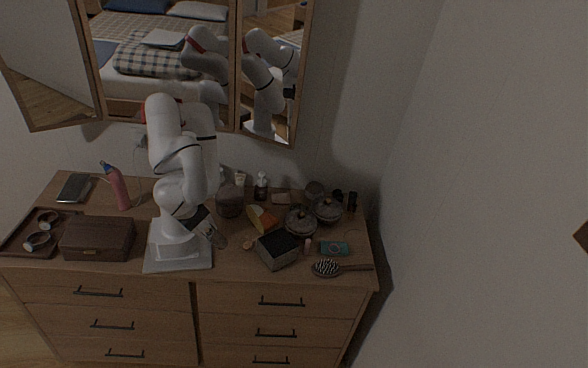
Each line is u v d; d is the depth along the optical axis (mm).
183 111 980
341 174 1445
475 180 816
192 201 855
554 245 575
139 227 1234
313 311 1278
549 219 590
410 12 1050
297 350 1473
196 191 849
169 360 1513
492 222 742
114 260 1110
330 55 1129
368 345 1452
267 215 1280
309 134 1317
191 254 1159
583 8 569
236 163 1396
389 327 1249
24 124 1259
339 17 1056
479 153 809
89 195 1313
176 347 1435
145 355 1480
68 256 1083
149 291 1174
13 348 1615
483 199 780
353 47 1115
